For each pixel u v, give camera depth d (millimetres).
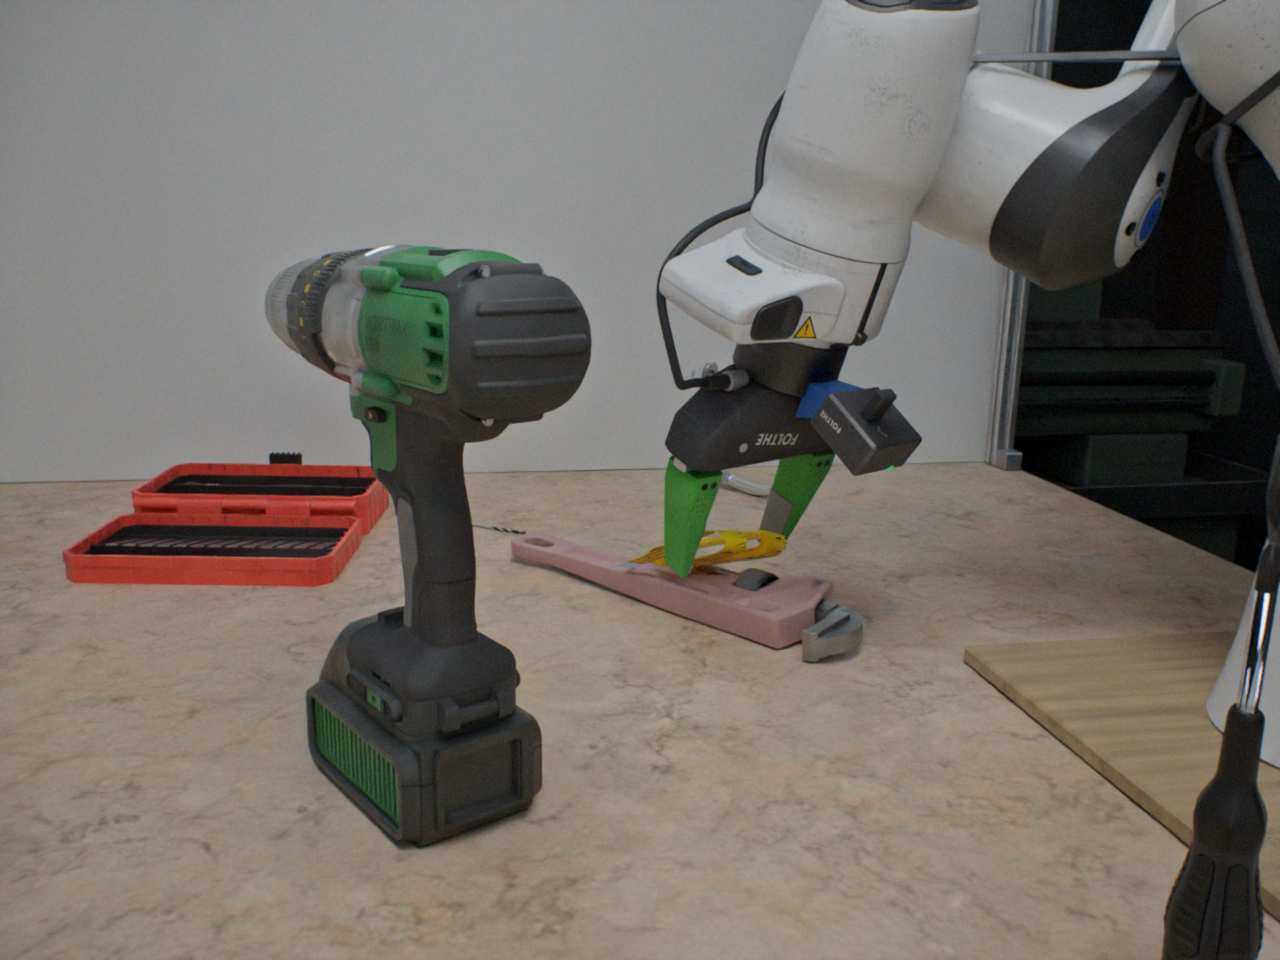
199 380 993
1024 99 595
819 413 618
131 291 966
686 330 1070
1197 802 350
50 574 753
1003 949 395
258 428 1013
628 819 472
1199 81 520
